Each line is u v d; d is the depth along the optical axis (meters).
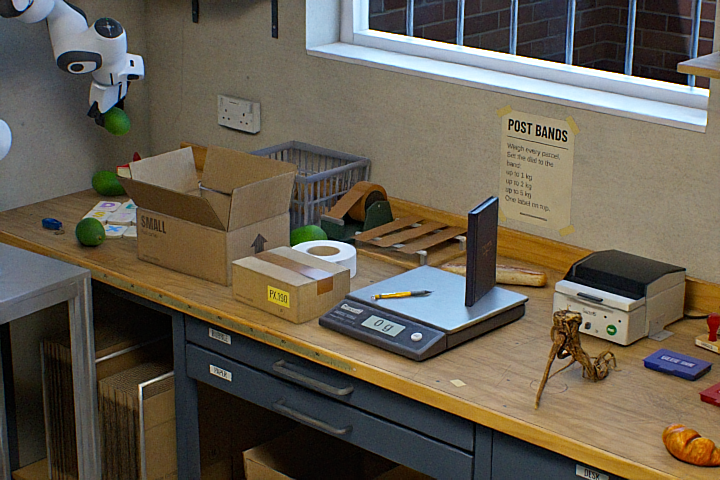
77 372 3.538
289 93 4.043
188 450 3.528
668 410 2.821
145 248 3.570
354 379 3.081
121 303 4.555
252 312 3.276
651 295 3.137
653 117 3.294
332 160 3.936
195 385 3.496
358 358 3.040
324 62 3.928
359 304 3.207
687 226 3.301
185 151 3.679
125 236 3.740
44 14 3.490
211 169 3.694
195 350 3.413
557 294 3.190
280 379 3.248
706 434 2.725
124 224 3.816
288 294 3.206
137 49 4.379
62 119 4.230
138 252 3.590
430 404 2.909
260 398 3.298
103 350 3.861
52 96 4.186
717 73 2.893
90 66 3.682
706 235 3.274
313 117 4.004
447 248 3.665
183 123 4.370
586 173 3.450
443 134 3.712
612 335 3.112
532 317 3.267
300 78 4.002
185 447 3.527
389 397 3.024
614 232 3.436
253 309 3.293
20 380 4.326
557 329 2.861
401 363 3.019
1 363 3.773
